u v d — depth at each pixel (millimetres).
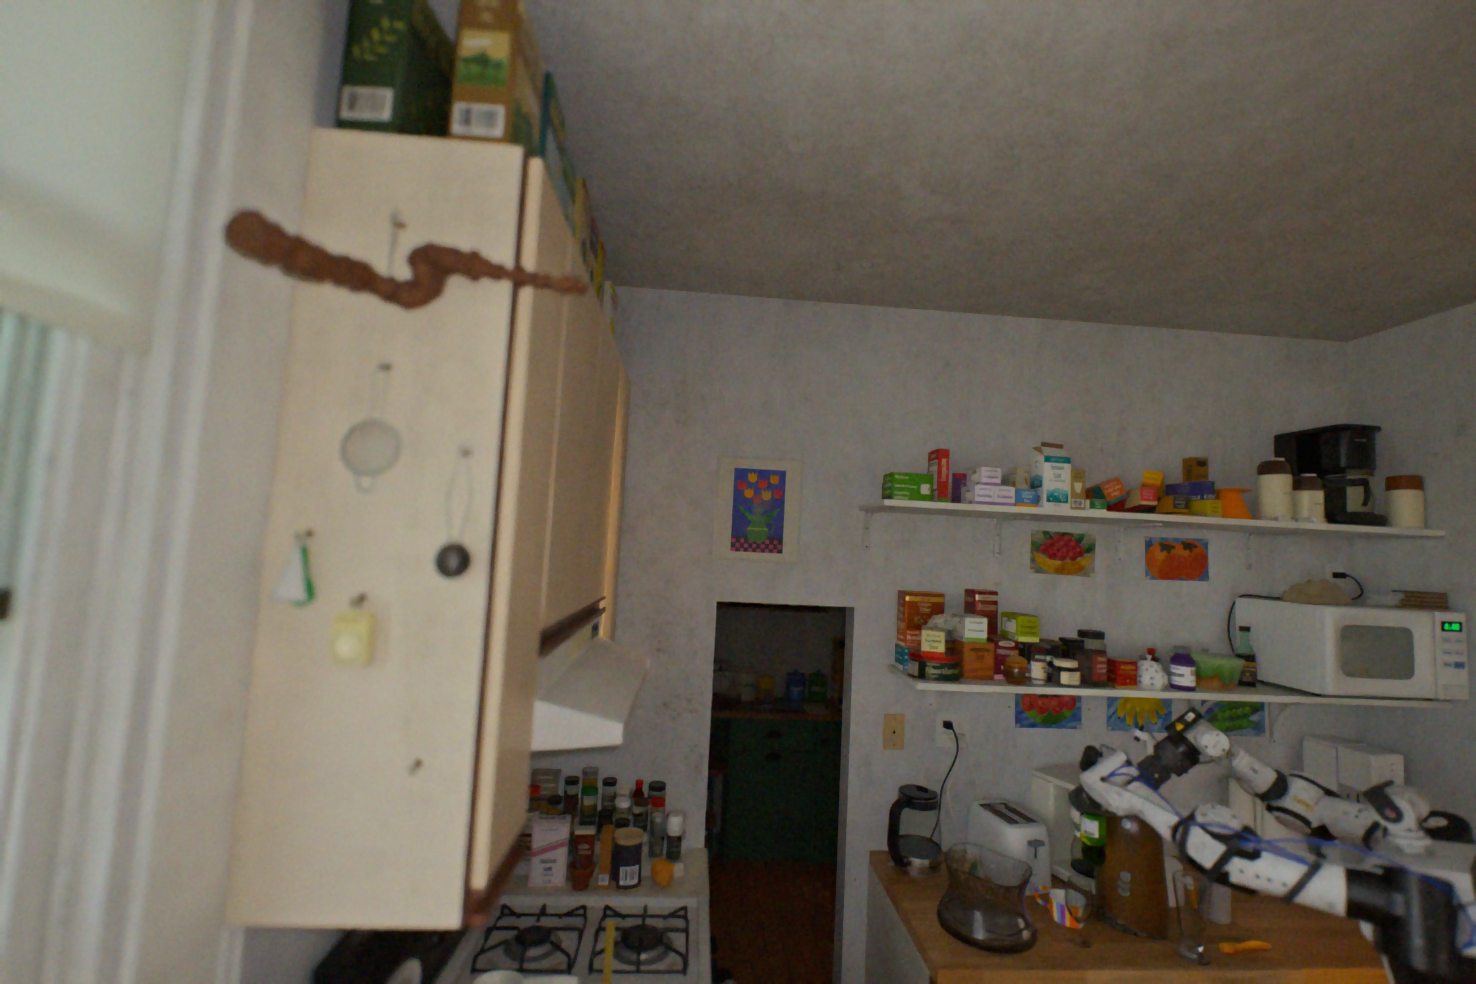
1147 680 1948
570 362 1190
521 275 868
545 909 1668
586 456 1410
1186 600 2269
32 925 631
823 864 3910
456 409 880
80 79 604
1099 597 2247
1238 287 1981
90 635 665
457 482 872
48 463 636
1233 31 1044
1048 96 1211
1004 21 1048
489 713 857
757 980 2828
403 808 834
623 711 1200
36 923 635
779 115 1302
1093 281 1990
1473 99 1164
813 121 1315
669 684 2118
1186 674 1953
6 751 613
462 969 1455
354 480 862
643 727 2101
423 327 885
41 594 632
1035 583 2235
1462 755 1967
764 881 3675
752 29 1089
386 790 834
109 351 679
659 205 1671
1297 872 1180
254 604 830
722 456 2173
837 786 3918
